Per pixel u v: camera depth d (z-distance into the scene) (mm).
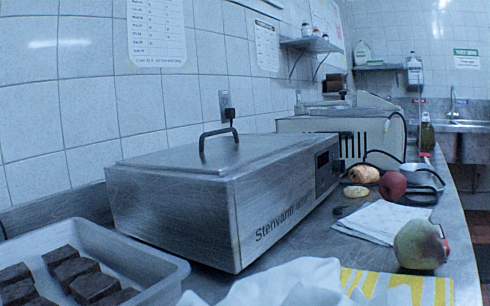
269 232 431
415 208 489
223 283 373
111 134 654
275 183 438
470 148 1697
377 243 420
